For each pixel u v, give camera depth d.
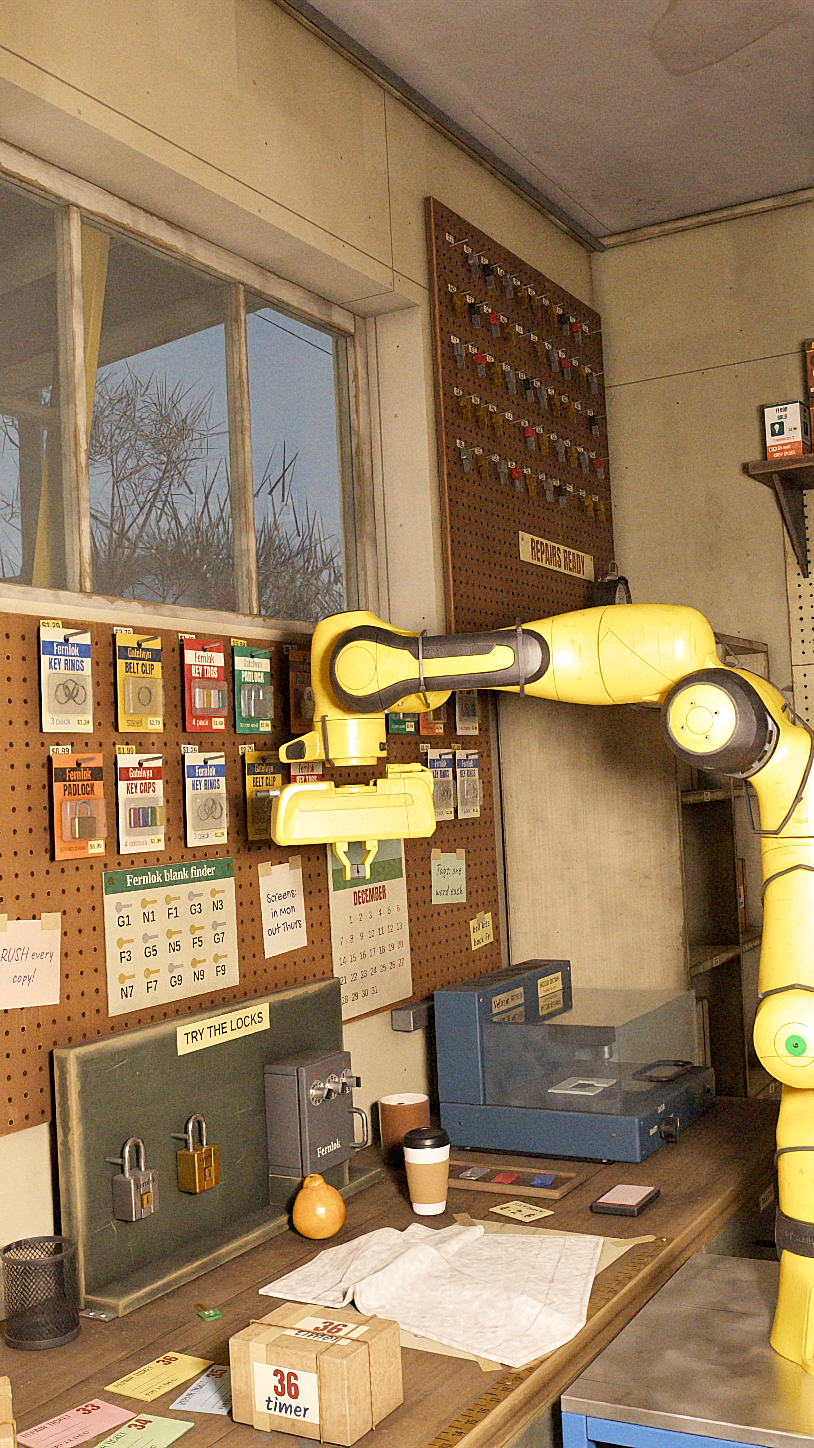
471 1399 1.313
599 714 2.645
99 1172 1.624
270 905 2.049
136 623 1.860
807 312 3.157
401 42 2.438
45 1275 1.639
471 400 2.740
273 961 2.048
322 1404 1.235
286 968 2.075
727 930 2.860
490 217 2.921
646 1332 1.481
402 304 2.611
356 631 1.580
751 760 1.402
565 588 3.092
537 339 3.045
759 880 3.166
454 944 2.538
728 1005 2.857
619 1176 2.022
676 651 1.472
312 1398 1.240
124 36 1.908
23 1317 1.479
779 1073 1.344
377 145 2.515
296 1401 1.248
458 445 2.675
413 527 2.624
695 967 2.595
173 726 1.882
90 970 1.713
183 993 1.860
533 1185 1.976
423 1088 2.448
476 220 2.860
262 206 2.180
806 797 1.398
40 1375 1.410
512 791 2.732
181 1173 1.739
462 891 2.577
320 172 2.338
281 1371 1.256
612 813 2.630
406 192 2.601
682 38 2.465
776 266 3.193
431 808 1.721
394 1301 1.562
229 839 1.975
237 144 2.130
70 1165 1.597
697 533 3.280
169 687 1.880
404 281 2.572
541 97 2.666
